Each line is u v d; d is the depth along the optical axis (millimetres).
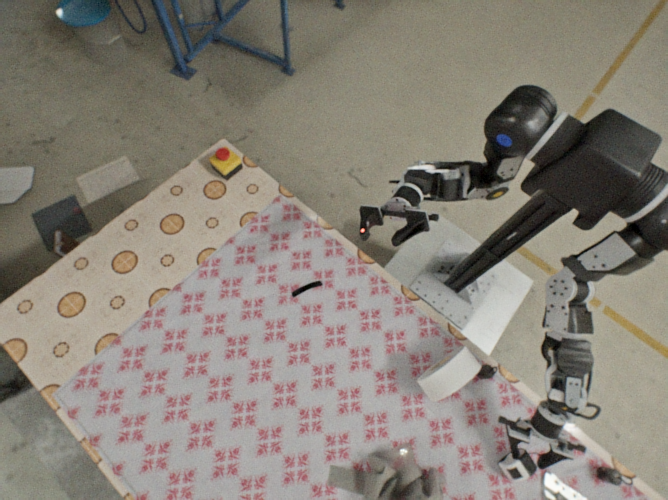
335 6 2592
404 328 961
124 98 2134
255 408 860
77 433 817
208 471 803
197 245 1020
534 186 694
